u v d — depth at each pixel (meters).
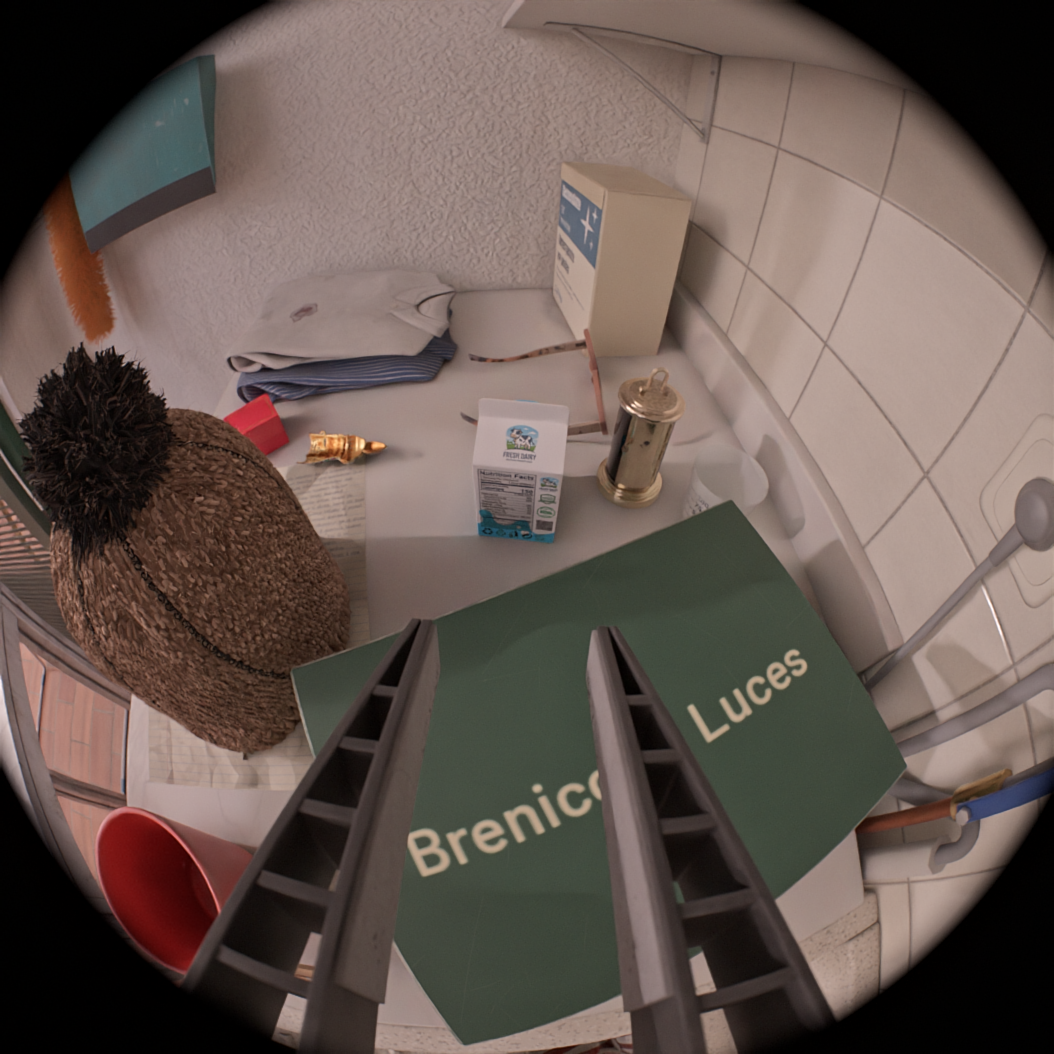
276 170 0.403
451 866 0.145
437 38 0.300
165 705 0.170
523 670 0.198
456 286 0.620
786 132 0.265
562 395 0.480
